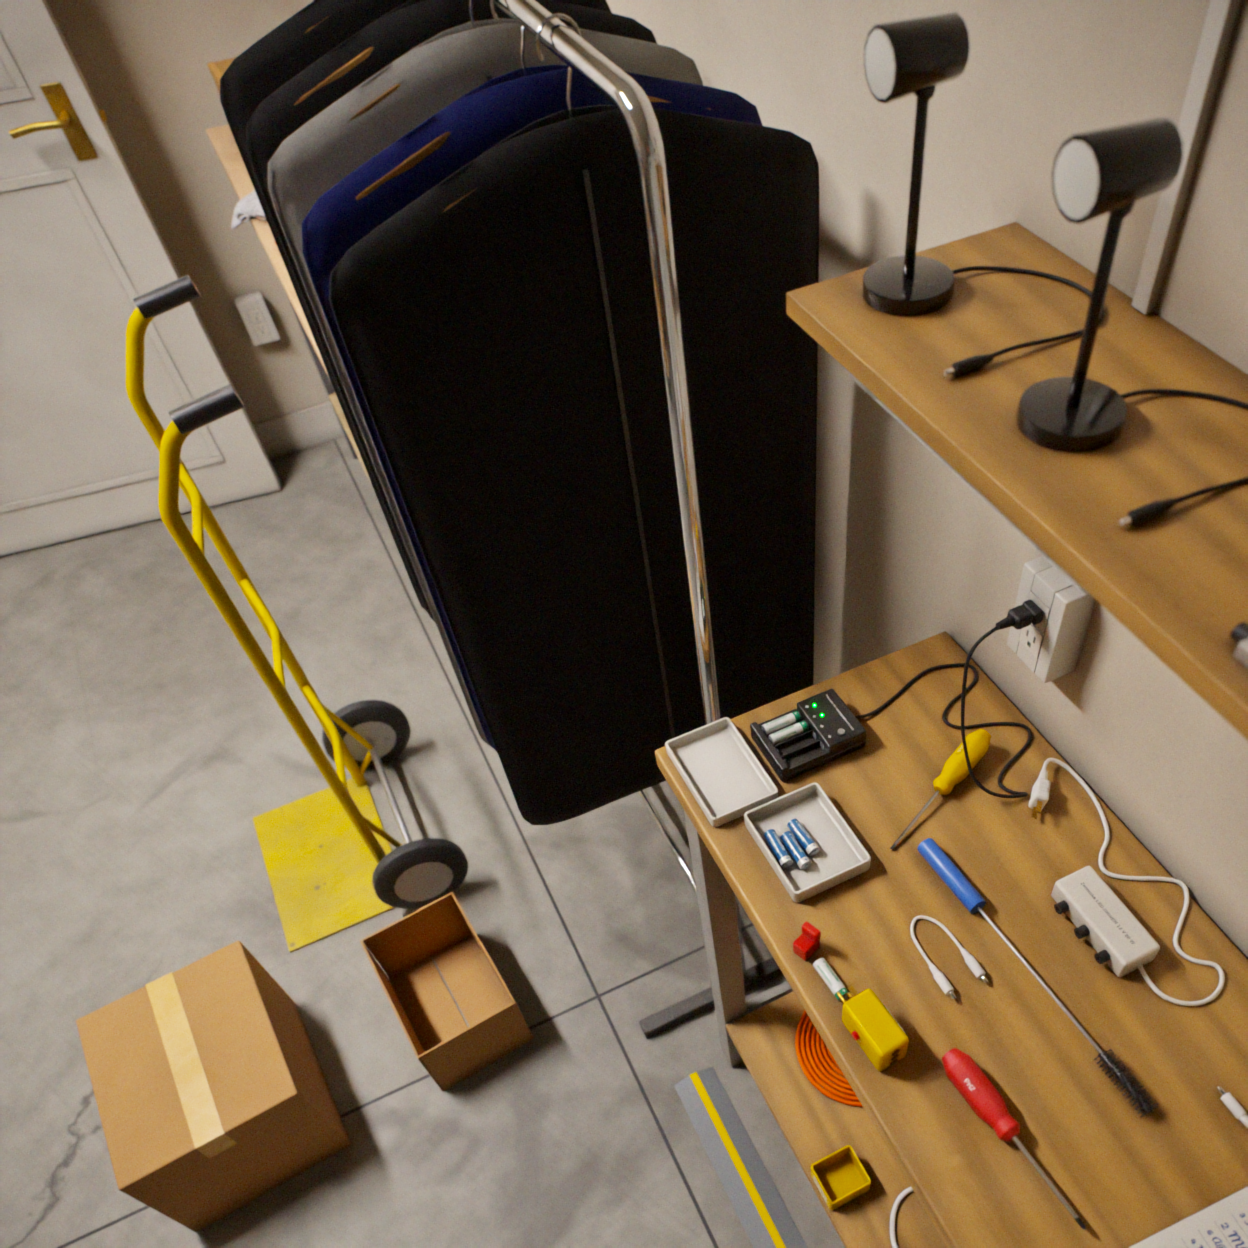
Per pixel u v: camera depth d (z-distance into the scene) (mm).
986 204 995
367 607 2834
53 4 2320
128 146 2558
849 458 1461
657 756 1292
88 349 2694
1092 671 1143
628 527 1358
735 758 1275
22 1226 1892
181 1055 1788
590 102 1101
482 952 2174
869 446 1395
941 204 1056
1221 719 987
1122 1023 1050
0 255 2480
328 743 2365
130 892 2315
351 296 1017
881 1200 1645
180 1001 1850
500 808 2401
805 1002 1088
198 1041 1803
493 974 2142
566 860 2306
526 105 1071
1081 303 877
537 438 1206
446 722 2569
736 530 1449
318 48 1330
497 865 2307
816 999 1083
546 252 1058
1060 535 703
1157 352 828
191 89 2534
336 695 2643
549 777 1651
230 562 1896
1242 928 1086
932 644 1379
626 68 1243
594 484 1286
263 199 1428
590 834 2345
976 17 910
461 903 2253
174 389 2837
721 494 1391
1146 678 1064
